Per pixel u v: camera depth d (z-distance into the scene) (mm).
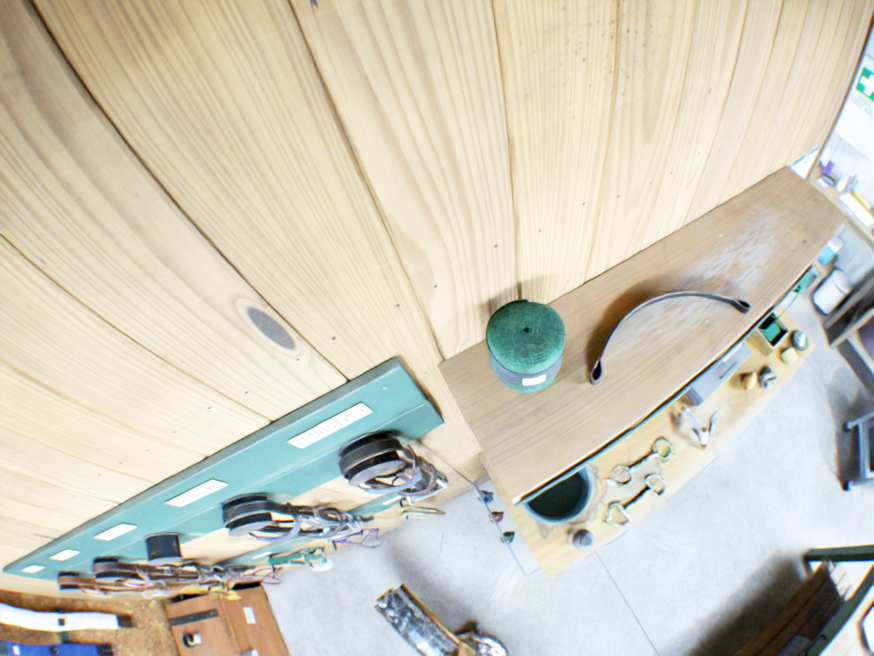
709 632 1181
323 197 265
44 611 598
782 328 1125
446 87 236
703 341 489
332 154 240
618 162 388
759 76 349
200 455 450
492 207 359
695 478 1667
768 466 1557
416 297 429
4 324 154
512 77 249
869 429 1224
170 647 1171
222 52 147
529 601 1540
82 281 191
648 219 534
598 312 553
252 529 572
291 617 1641
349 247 317
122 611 1052
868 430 1232
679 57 283
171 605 1294
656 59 278
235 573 998
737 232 579
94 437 305
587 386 497
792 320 1163
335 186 263
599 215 459
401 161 272
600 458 1109
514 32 216
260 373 385
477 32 207
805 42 308
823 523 1240
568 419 478
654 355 497
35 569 413
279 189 241
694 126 390
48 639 515
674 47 270
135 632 1032
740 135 456
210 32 133
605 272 590
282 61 171
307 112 206
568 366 518
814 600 900
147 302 242
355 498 984
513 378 463
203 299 274
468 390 530
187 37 127
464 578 1668
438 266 392
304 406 473
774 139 525
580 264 535
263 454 490
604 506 1025
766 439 1641
